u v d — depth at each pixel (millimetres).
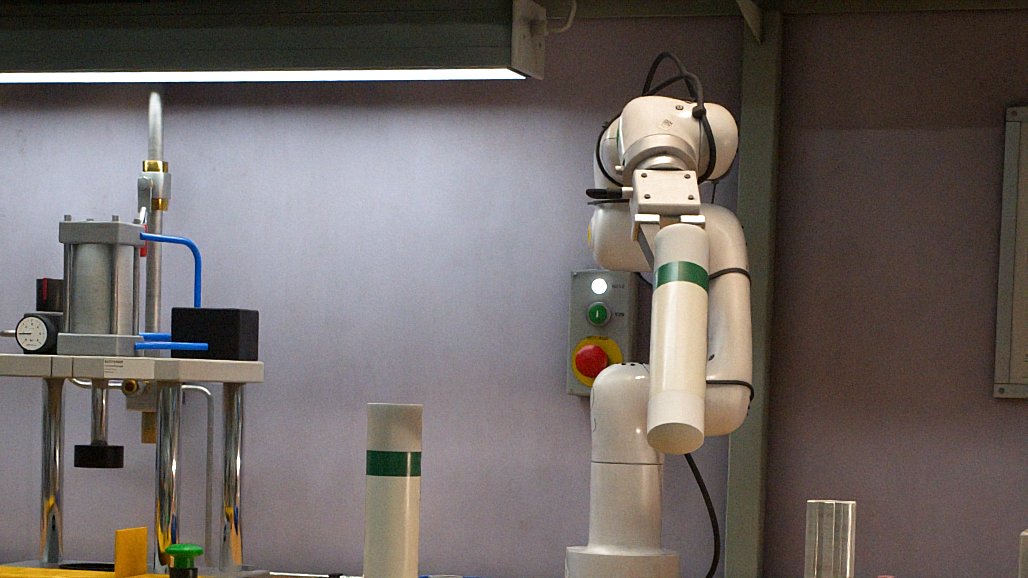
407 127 3150
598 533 2800
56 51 3064
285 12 2982
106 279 2854
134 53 3034
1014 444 2953
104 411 2890
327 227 3189
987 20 2936
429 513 3169
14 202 3315
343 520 3204
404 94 3149
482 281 3133
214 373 2849
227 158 3223
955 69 2950
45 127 3296
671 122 2612
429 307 3155
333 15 2964
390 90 3154
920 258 2973
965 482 2972
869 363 2997
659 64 3052
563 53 3086
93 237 2847
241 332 2935
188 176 3241
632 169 2600
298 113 3192
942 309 2969
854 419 3006
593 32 3074
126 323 2874
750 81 2976
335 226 3185
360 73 2992
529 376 3121
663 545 3083
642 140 2595
